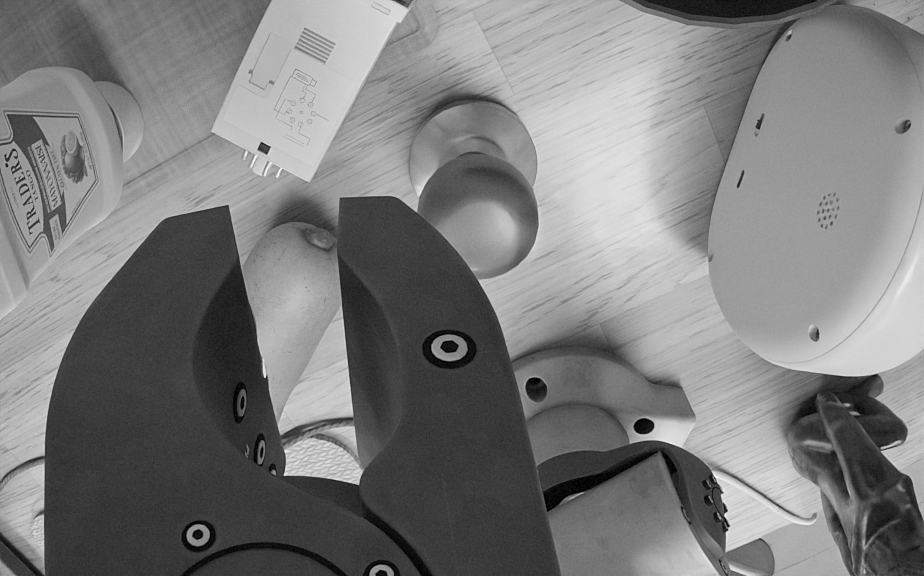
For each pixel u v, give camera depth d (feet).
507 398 0.332
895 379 1.262
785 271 0.826
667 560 0.836
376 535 0.275
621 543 0.863
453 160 0.829
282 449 0.561
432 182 0.814
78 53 0.956
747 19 0.580
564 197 1.088
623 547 0.860
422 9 0.951
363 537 0.274
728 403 1.268
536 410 1.169
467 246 0.804
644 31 0.979
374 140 1.043
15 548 1.438
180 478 0.286
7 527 1.406
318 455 1.279
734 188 1.007
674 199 1.092
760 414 1.283
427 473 0.299
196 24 0.948
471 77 1.005
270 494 0.285
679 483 0.904
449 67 0.999
